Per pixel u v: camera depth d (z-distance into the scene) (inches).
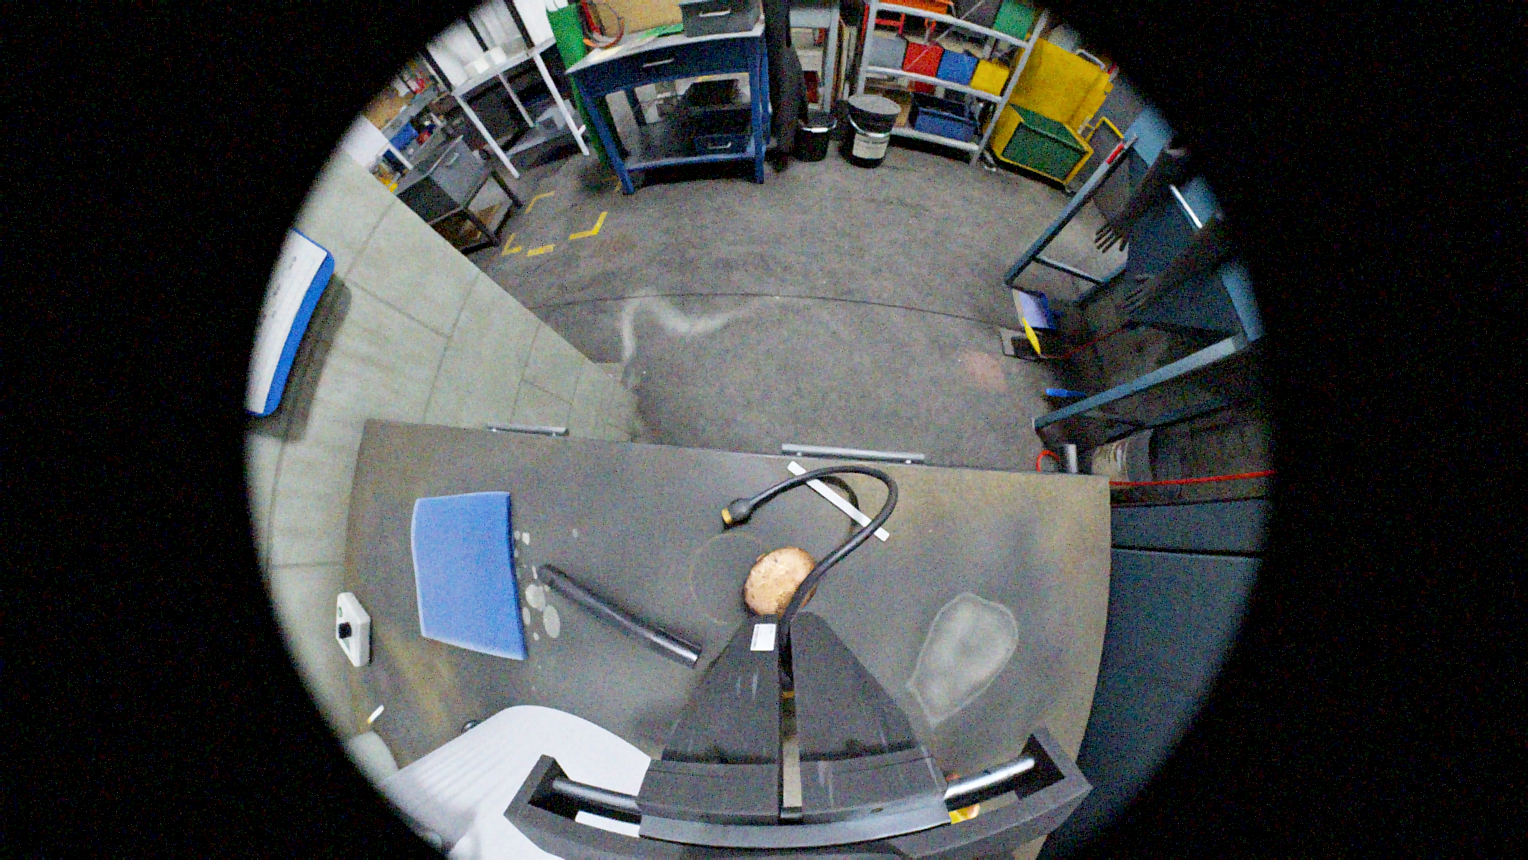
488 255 60.15
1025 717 5.83
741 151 51.70
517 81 50.97
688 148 53.91
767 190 56.51
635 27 31.71
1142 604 5.91
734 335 48.44
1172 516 5.49
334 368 7.75
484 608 7.29
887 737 2.34
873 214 53.56
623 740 6.47
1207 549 4.05
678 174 60.09
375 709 6.31
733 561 7.57
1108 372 41.85
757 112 40.49
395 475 8.82
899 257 50.66
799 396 45.58
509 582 7.51
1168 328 21.61
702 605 7.36
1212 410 20.15
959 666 6.51
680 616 7.32
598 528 7.92
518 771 3.98
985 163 57.59
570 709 6.73
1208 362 13.40
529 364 23.42
